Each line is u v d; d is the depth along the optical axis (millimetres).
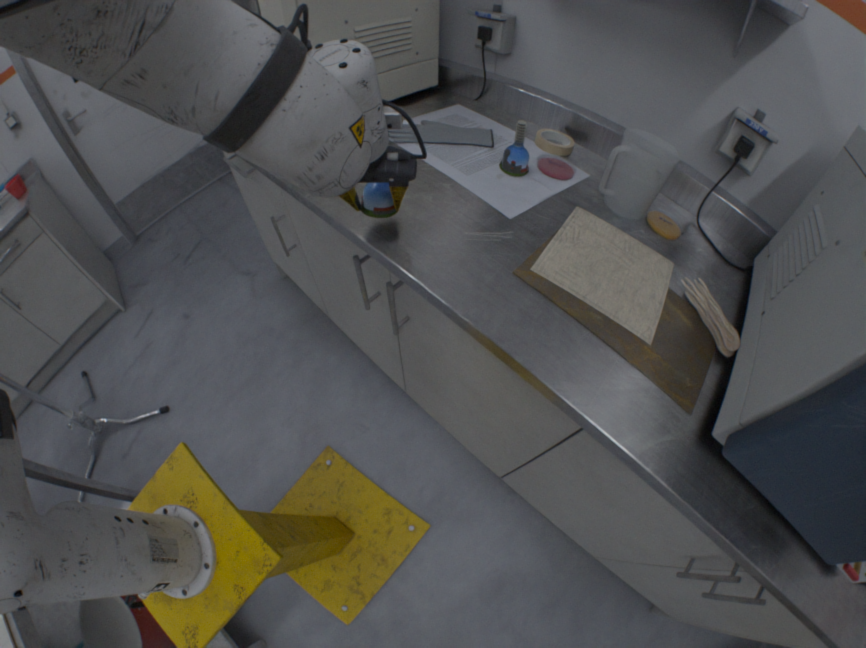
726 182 549
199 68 119
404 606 959
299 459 1226
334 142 204
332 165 220
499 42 675
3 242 777
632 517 543
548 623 906
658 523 481
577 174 659
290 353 1457
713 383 412
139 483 1115
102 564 165
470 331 479
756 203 515
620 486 509
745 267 543
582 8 509
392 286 589
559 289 491
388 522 1106
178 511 334
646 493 458
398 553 1049
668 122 571
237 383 1379
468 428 940
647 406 400
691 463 355
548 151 696
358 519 1109
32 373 1173
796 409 212
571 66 644
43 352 1200
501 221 569
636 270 515
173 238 1883
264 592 954
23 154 906
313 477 1181
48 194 1084
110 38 72
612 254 531
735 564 339
